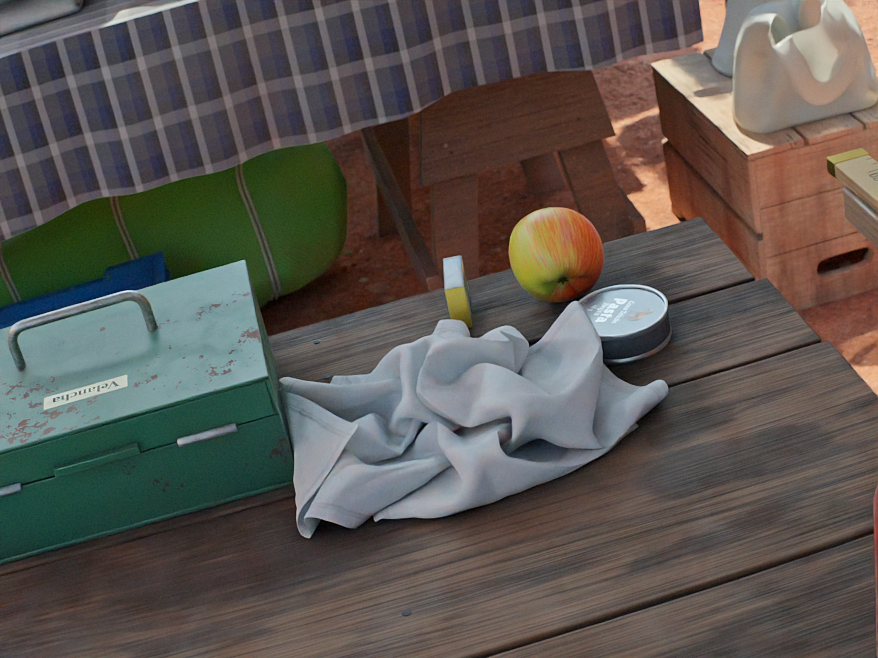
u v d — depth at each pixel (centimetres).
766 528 85.7
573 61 205.8
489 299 115.9
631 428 96.3
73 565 95.7
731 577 82.9
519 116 219.0
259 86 200.8
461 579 87.3
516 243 110.8
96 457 94.4
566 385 99.9
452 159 219.8
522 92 217.3
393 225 290.9
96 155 199.4
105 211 249.9
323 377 110.4
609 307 106.8
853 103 227.8
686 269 114.0
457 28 203.0
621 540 87.5
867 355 224.0
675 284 112.3
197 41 195.3
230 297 105.6
